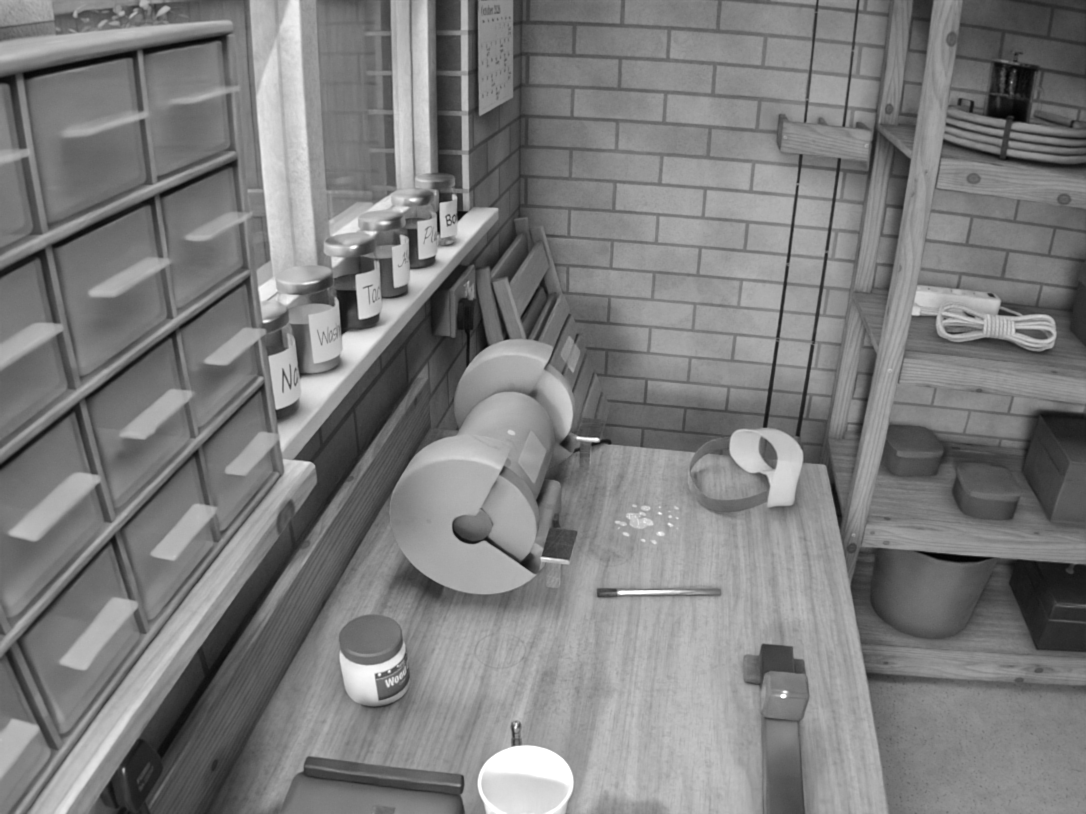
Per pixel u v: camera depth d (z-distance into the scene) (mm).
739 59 1892
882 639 2131
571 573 1097
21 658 328
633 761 832
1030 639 2122
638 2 1861
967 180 1510
